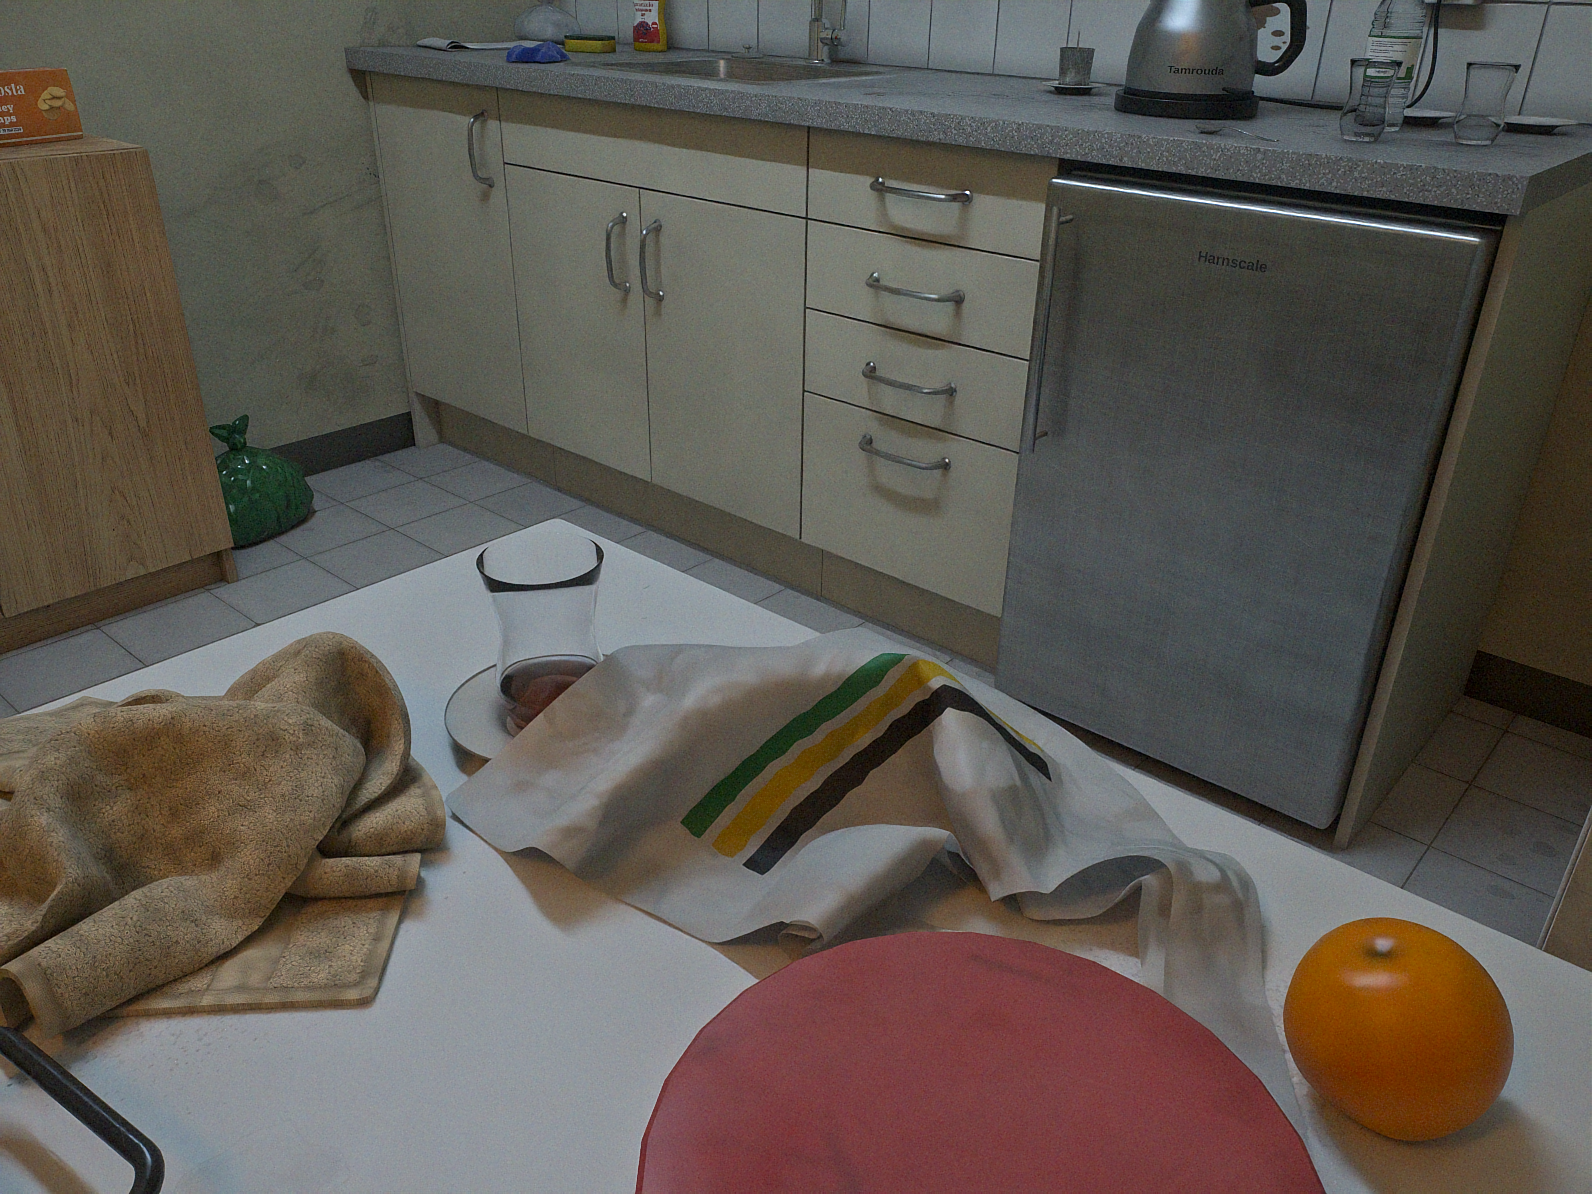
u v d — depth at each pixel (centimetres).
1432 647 171.9
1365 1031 38.9
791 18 252.6
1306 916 51.2
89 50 225.0
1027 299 175.0
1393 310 139.6
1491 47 174.6
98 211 196.6
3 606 204.7
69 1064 43.1
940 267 183.0
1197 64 166.2
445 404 299.7
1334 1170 40.3
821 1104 32.1
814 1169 30.4
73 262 196.2
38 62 219.6
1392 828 176.1
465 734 59.6
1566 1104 42.9
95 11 223.7
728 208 207.2
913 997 35.5
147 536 219.2
